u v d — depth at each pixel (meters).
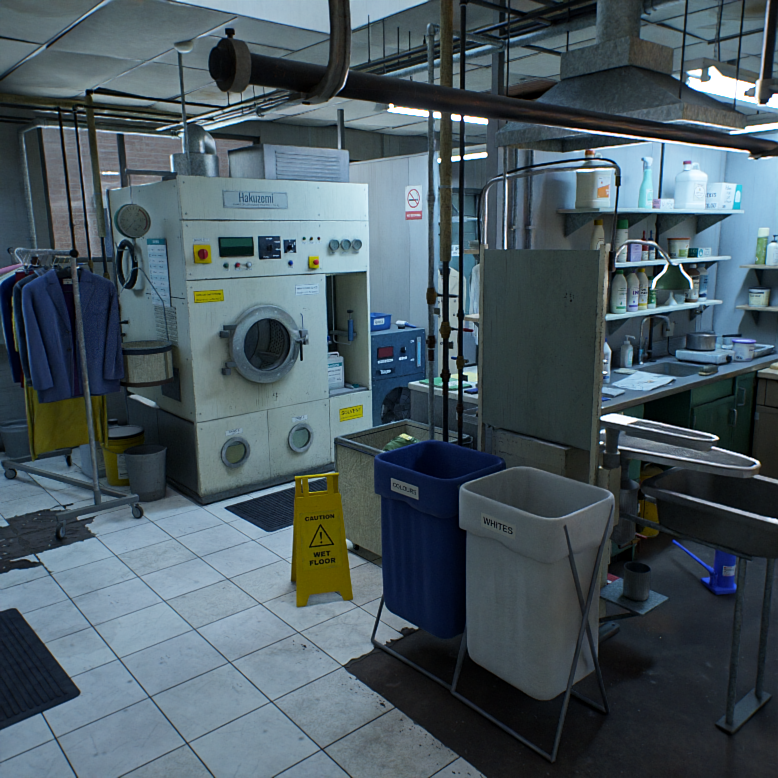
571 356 2.594
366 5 3.778
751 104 4.142
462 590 2.714
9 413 5.812
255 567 3.722
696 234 4.736
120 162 6.133
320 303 4.975
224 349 4.549
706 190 4.381
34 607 3.359
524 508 2.706
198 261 4.342
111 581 3.597
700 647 2.967
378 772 2.299
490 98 1.039
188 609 3.315
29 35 3.943
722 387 4.111
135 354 4.322
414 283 5.780
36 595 3.471
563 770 2.300
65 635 3.119
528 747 2.403
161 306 4.649
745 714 2.541
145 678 2.805
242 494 4.778
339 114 6.241
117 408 6.372
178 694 2.703
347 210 5.008
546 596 2.274
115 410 6.363
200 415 4.509
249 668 2.856
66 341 4.119
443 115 2.838
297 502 3.319
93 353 4.188
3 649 3.007
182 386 4.588
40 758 2.391
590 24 2.799
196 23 3.706
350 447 3.682
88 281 4.120
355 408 5.316
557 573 2.261
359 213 5.079
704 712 2.570
